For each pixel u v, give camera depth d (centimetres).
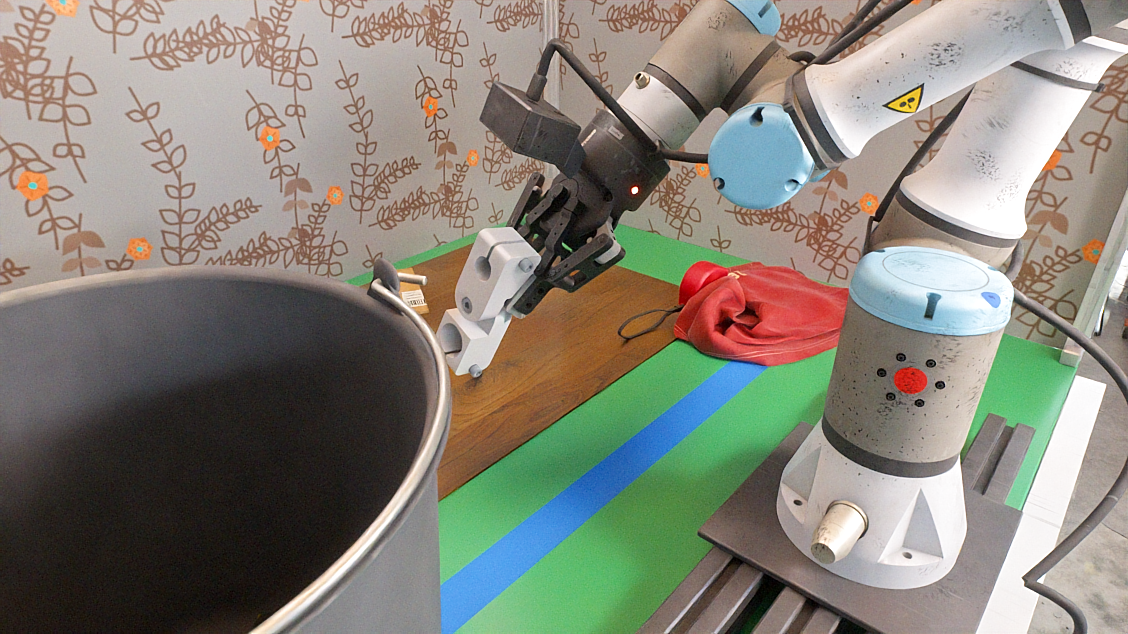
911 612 45.0
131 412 40.2
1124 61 70.2
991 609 51.1
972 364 40.5
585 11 110.5
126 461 41.1
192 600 46.5
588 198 55.4
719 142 42.7
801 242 100.8
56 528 39.7
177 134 77.7
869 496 45.4
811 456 49.5
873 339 42.0
